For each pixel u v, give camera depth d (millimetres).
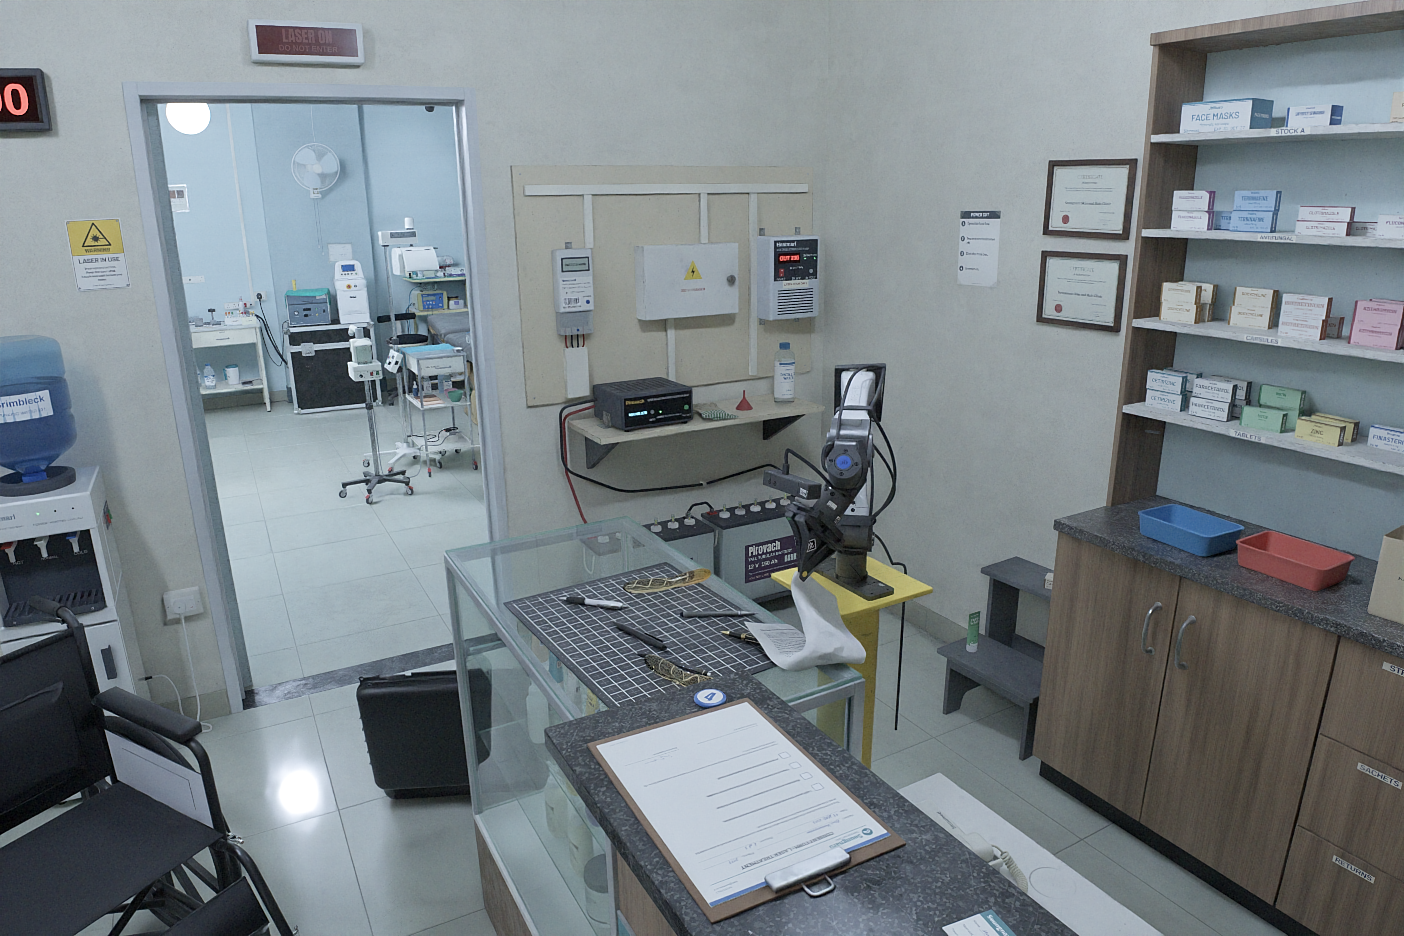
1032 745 2810
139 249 2665
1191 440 2514
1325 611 1861
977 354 3216
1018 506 3154
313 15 2738
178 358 2789
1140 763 2333
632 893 1195
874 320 3685
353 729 3038
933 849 892
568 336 3405
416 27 2893
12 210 2479
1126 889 2248
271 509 5325
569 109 3209
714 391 3801
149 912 2208
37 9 2389
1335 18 1810
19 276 2527
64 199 2537
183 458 2861
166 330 2749
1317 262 2137
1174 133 2295
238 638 3246
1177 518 2368
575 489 3594
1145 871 2308
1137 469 2562
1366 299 2051
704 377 3742
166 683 3005
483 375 3316
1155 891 2236
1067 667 2510
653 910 1133
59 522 2419
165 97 2638
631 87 3301
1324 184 2091
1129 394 2459
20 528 2375
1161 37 2164
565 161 3249
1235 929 2098
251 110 7705
